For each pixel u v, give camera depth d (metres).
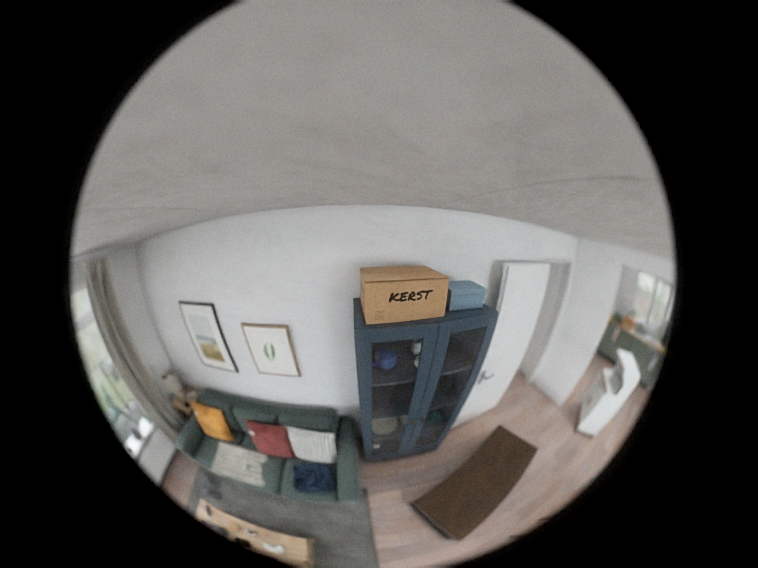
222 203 0.520
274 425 0.982
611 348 1.139
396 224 1.025
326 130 0.201
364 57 0.073
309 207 0.942
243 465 0.639
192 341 1.010
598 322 0.910
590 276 1.105
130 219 0.209
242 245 0.935
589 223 0.457
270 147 0.220
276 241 0.962
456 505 0.412
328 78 0.097
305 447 0.903
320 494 0.597
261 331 1.061
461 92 0.105
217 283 0.963
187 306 0.937
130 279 0.630
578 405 0.896
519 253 1.189
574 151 0.106
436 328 0.767
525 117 0.104
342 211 0.971
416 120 0.176
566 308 1.490
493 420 1.460
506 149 0.197
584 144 0.077
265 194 0.534
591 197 0.205
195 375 1.124
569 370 1.206
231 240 0.916
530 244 1.187
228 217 0.877
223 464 0.542
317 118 0.167
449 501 0.471
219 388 1.188
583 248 1.202
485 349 0.861
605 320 0.801
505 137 0.164
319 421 1.095
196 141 0.121
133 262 0.676
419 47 0.058
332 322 1.127
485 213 1.016
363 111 0.160
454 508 0.388
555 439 0.698
